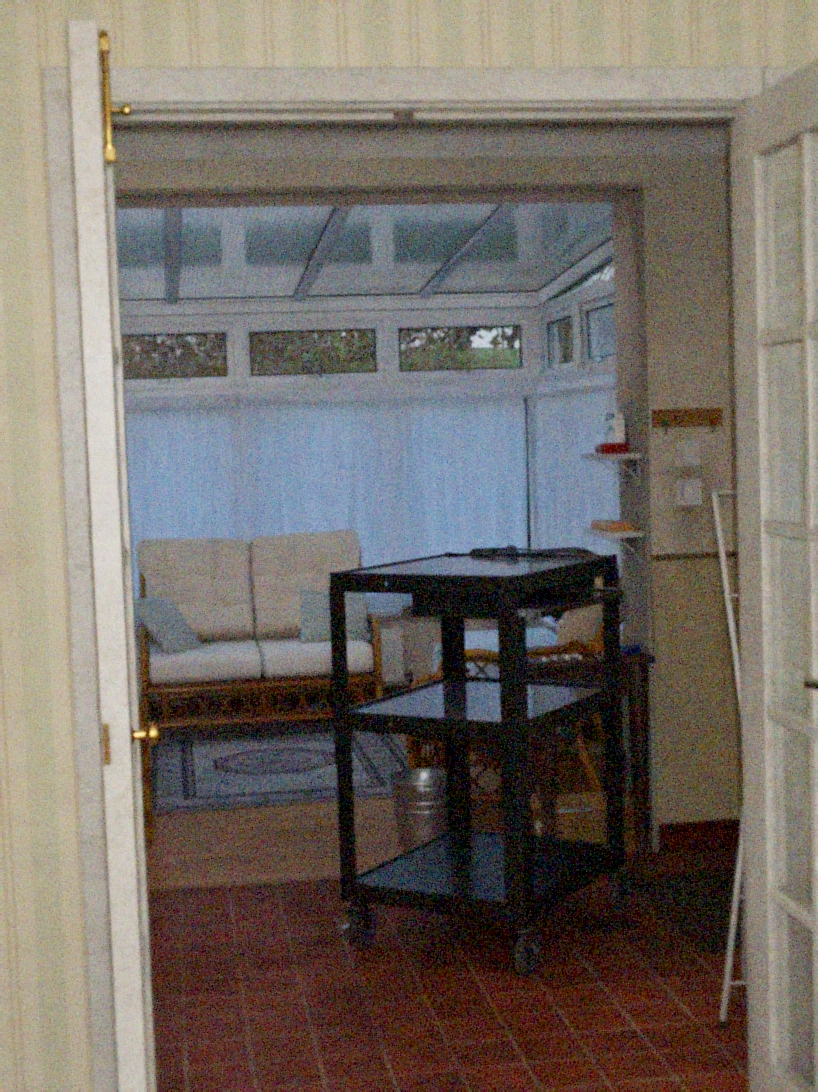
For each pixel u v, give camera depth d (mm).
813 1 3032
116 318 2783
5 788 2906
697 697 5394
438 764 6357
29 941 2930
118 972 2334
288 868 5357
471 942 4515
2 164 2835
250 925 4743
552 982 4166
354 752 7246
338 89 2897
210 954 4488
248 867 5386
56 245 2842
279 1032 3881
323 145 5078
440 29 2933
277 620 7888
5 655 2891
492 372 8873
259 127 4989
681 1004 3977
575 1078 3546
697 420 5316
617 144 5219
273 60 2892
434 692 4715
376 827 5875
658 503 5330
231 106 2886
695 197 5281
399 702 4562
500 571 4308
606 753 4739
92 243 2261
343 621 4374
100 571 2292
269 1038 3845
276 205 5347
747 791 3246
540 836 4861
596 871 4565
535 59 2962
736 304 3186
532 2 2954
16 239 2847
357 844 5640
